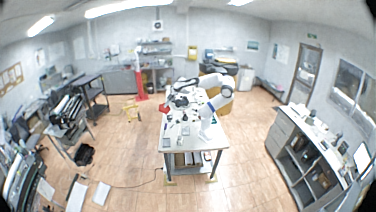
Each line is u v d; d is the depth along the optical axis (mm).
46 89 2483
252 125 2619
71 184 1152
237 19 3487
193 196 1355
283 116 1537
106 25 3307
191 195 1369
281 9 1886
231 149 2067
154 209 1166
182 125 1482
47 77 2346
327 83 1633
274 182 1347
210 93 2734
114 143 2129
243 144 2147
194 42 3851
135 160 1848
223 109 2872
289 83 3072
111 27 3370
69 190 1040
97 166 1614
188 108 1810
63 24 2244
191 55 3878
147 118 2883
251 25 3570
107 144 2083
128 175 1582
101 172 1533
